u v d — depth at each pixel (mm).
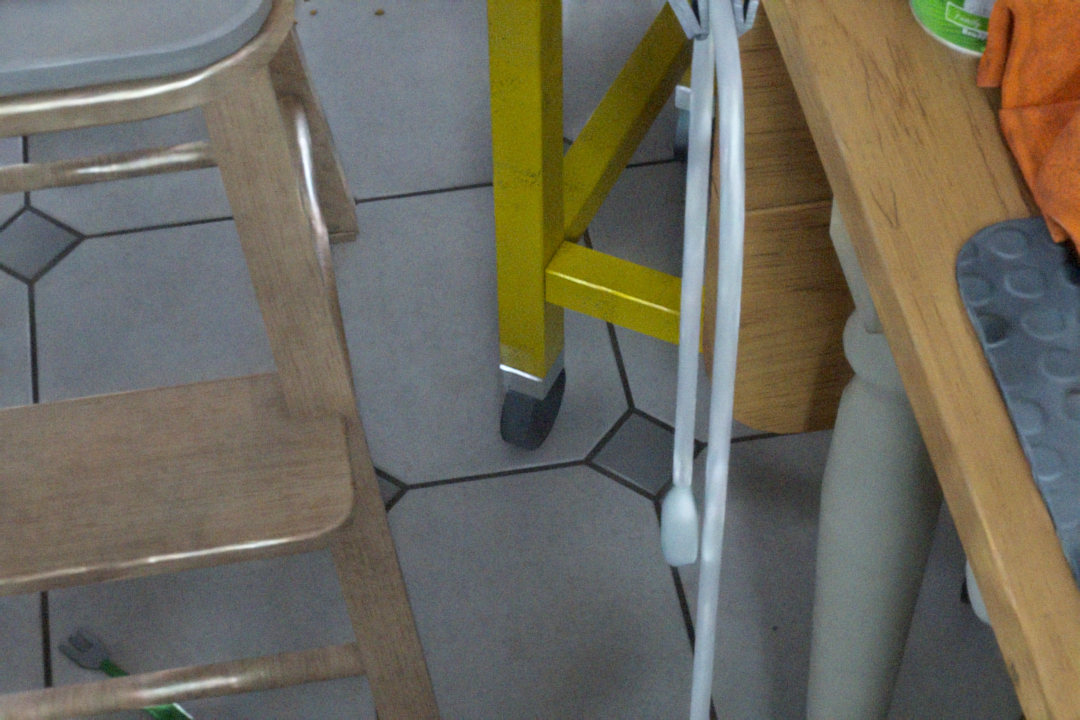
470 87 2080
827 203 1207
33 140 2040
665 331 1637
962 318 879
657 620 1699
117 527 1324
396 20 2141
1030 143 922
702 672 734
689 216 690
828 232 1223
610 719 1644
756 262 1231
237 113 1245
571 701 1654
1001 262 892
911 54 977
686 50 1814
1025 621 787
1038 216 908
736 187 584
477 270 1932
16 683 1667
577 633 1692
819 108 966
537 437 1788
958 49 977
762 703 1652
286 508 1332
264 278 1312
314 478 1347
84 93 939
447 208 1980
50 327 1894
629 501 1772
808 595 1713
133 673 1672
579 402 1837
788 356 1293
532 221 1612
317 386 1365
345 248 1950
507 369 1742
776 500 1771
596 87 2079
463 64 2101
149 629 1697
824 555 1295
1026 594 795
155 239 1959
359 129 2046
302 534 1320
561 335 1738
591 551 1741
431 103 2067
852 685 1365
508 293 1679
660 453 1802
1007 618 800
